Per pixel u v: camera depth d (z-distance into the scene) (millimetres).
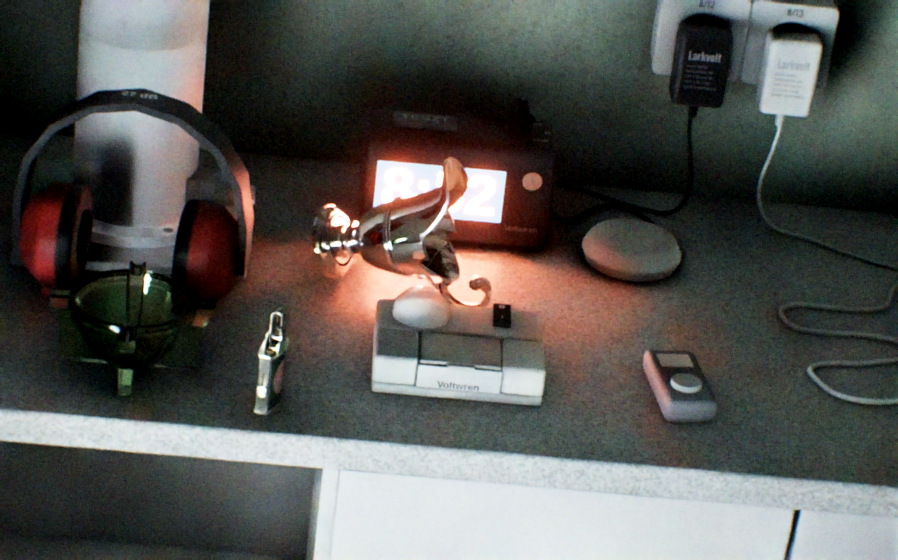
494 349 1764
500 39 2042
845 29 2041
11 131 2070
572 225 2025
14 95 2061
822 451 1745
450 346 1761
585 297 1915
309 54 2047
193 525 2243
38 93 2060
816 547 1744
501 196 1952
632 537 1739
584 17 2034
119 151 1868
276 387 1707
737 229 2052
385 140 1935
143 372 1741
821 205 2114
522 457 1697
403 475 1714
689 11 1990
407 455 1695
